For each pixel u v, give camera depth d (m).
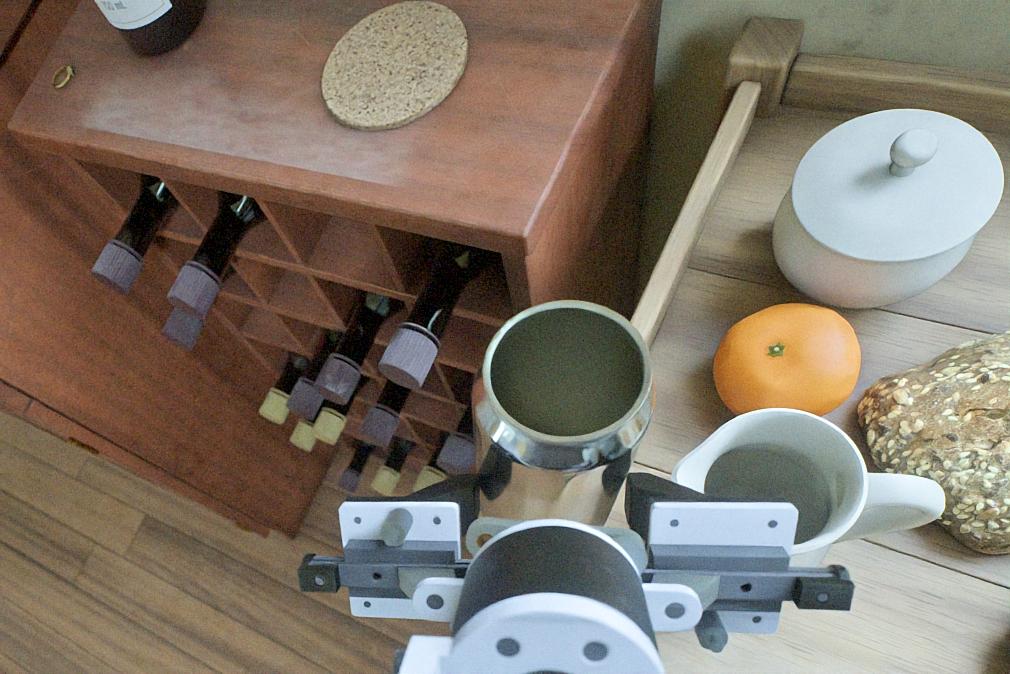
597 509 0.272
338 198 0.420
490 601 0.165
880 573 0.343
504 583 0.169
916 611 0.334
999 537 0.313
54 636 1.463
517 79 0.397
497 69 0.403
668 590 0.194
